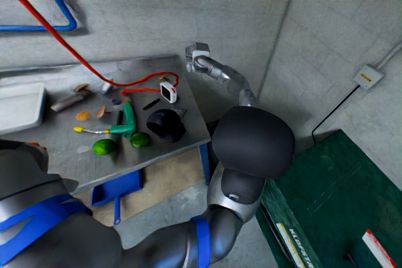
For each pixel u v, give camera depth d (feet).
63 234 0.502
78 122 1.773
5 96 1.752
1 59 1.732
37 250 0.455
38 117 1.614
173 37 2.504
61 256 0.477
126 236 3.203
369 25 2.117
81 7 1.752
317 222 1.695
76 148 1.602
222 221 0.895
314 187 1.946
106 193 3.037
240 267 3.307
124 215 2.903
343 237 1.660
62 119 1.753
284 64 3.805
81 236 0.527
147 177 3.385
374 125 2.425
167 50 2.609
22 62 1.834
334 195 1.941
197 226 0.818
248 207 1.022
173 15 2.276
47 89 1.941
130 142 1.657
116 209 2.764
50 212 0.504
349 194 1.998
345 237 1.665
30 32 1.696
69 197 0.576
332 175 2.119
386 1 1.903
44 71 1.950
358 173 2.243
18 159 0.526
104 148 1.509
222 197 1.019
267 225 3.378
